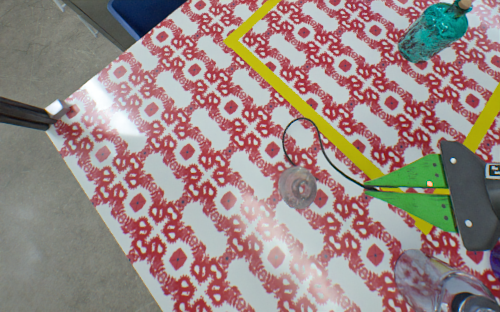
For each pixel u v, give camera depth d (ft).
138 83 2.251
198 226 1.824
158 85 2.240
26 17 5.922
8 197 4.470
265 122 2.100
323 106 2.143
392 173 1.337
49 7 6.019
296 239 1.784
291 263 1.732
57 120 2.128
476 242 1.040
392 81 2.216
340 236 1.787
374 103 2.145
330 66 2.281
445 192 1.880
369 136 2.043
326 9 2.514
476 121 2.073
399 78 2.226
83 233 4.242
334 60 2.302
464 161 1.153
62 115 2.137
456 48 2.327
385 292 1.664
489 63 2.265
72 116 2.147
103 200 1.899
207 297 1.670
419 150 1.996
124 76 2.279
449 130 2.050
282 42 2.382
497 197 1.031
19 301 3.912
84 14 3.682
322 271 1.712
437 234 1.781
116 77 2.276
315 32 2.417
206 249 1.771
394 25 2.431
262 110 2.139
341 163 1.969
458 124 2.067
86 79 5.300
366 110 2.123
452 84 2.197
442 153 1.215
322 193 1.892
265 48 2.361
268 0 2.567
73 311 3.855
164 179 1.947
